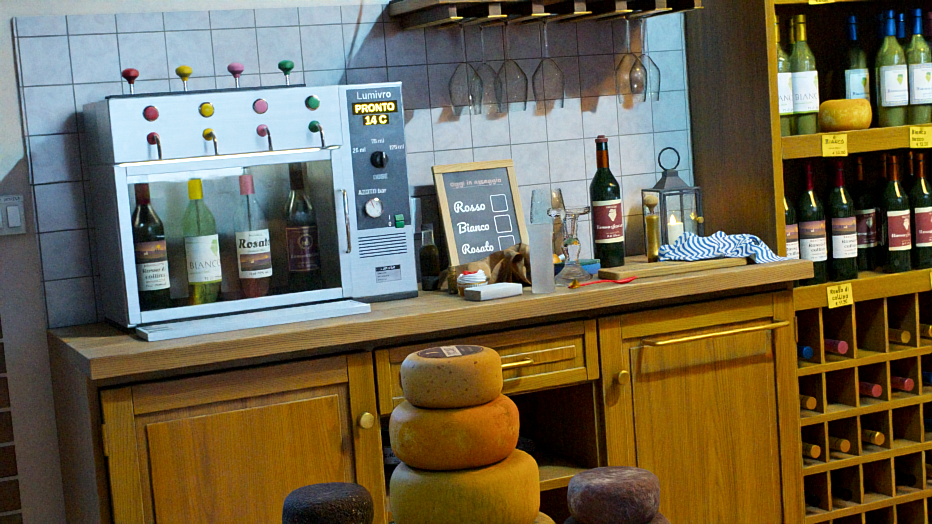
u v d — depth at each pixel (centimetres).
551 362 300.3
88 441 265.6
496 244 332.0
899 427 371.2
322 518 150.5
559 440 323.5
